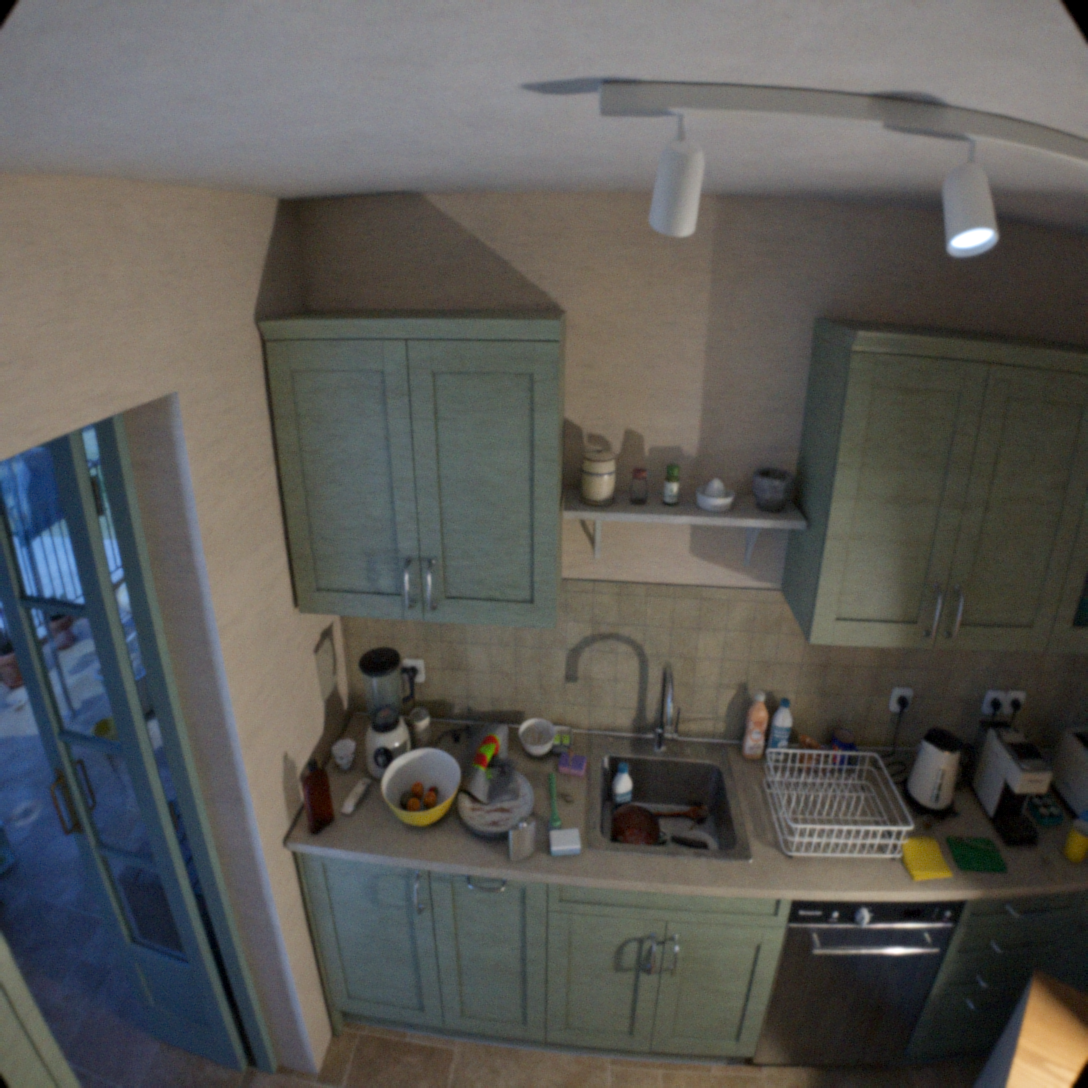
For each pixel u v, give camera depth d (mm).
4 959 329
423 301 1927
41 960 2369
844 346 1575
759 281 1805
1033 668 2083
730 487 2012
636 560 2127
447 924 1978
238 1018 2293
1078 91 444
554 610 1851
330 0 418
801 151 997
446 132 928
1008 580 1676
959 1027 1949
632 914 1879
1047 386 1489
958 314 1760
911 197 1445
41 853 2880
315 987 2133
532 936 1954
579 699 2318
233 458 1587
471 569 1846
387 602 1903
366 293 1937
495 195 1808
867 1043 1999
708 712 2277
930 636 1713
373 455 1764
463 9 451
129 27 407
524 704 2351
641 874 1805
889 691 2173
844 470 1627
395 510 1802
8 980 329
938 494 1624
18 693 4040
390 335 1640
